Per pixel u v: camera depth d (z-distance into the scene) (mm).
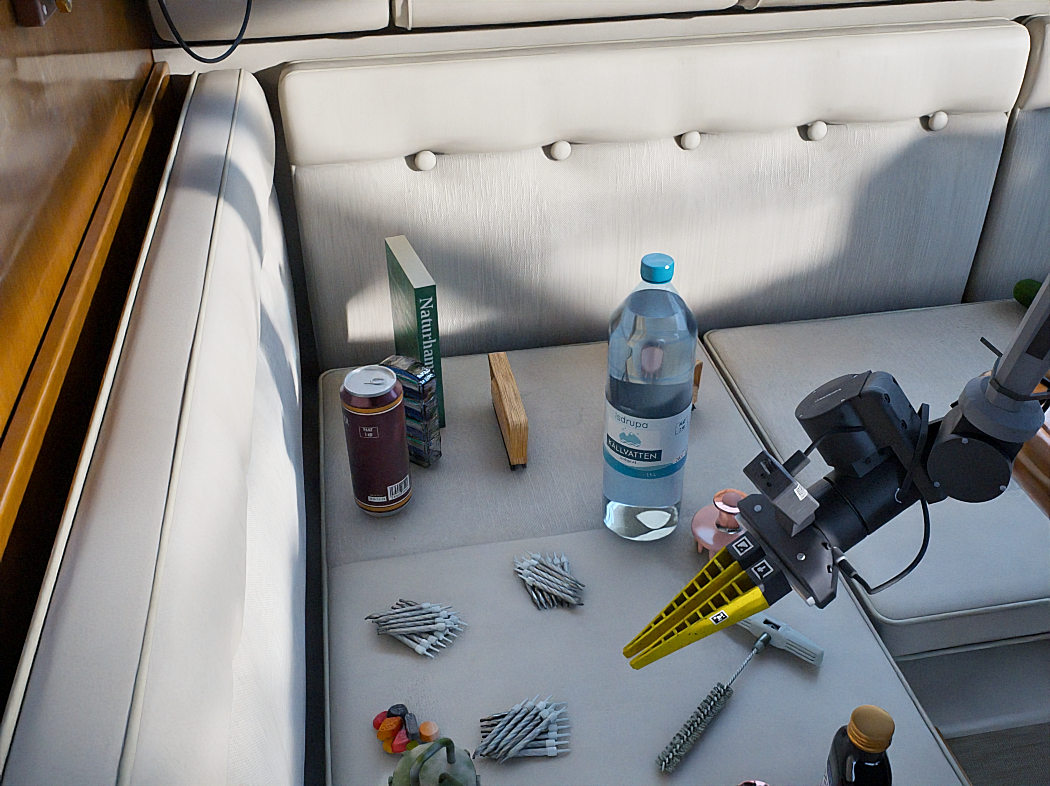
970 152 1452
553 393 1357
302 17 1174
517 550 1115
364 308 1408
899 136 1419
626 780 873
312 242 1348
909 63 1353
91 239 847
